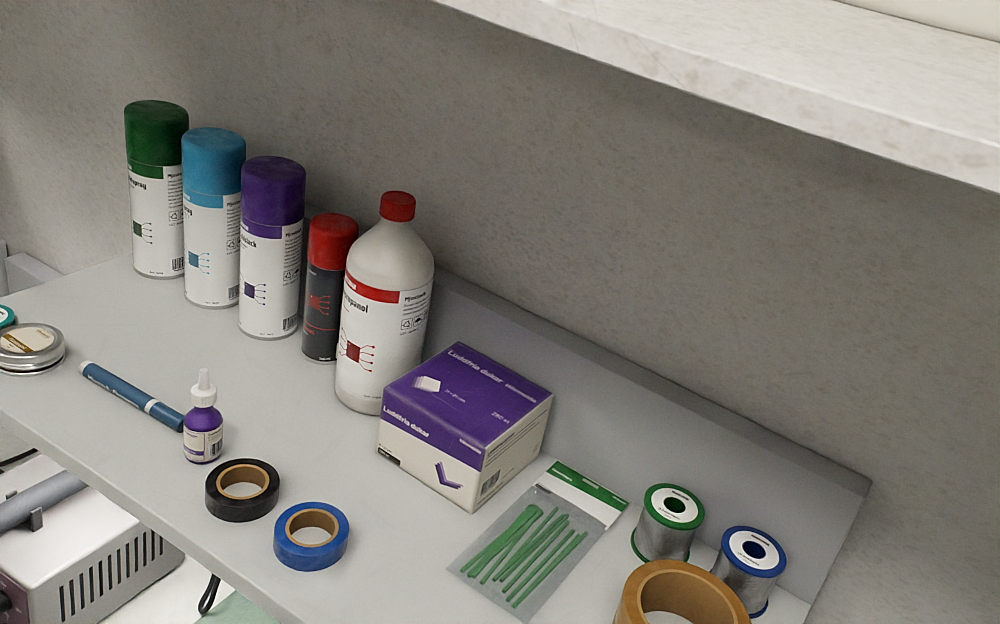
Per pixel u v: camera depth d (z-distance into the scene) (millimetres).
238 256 1040
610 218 838
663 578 770
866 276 732
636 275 845
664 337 854
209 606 1110
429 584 772
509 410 858
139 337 989
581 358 873
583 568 818
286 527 773
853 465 799
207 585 1160
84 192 1279
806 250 750
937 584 799
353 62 937
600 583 807
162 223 1051
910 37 488
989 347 704
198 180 971
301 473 856
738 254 783
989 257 681
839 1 541
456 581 780
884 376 754
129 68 1130
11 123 1308
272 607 740
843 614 861
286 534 767
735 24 453
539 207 877
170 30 1066
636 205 819
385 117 940
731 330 813
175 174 1029
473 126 884
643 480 887
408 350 909
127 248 1276
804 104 380
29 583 974
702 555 859
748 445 808
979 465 741
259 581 747
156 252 1069
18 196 1370
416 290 871
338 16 925
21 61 1240
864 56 437
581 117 816
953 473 755
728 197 769
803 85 379
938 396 738
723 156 758
